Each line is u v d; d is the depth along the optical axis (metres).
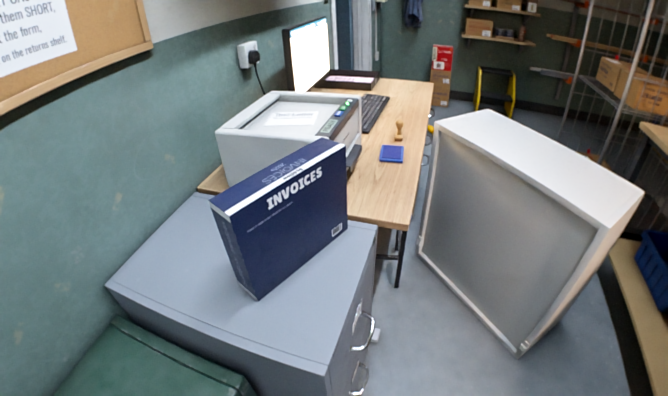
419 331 1.314
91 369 0.599
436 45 3.099
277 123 0.947
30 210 0.494
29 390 0.481
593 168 0.919
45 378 0.523
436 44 3.288
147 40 0.682
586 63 2.757
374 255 0.870
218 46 0.973
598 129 2.915
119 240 0.732
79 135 0.581
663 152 0.914
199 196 0.979
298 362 0.539
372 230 0.813
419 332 1.310
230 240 0.567
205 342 0.628
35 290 0.512
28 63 0.428
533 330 1.029
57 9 0.449
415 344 1.265
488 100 3.449
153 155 0.808
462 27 3.074
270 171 0.611
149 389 0.575
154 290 0.679
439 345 1.248
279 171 0.609
